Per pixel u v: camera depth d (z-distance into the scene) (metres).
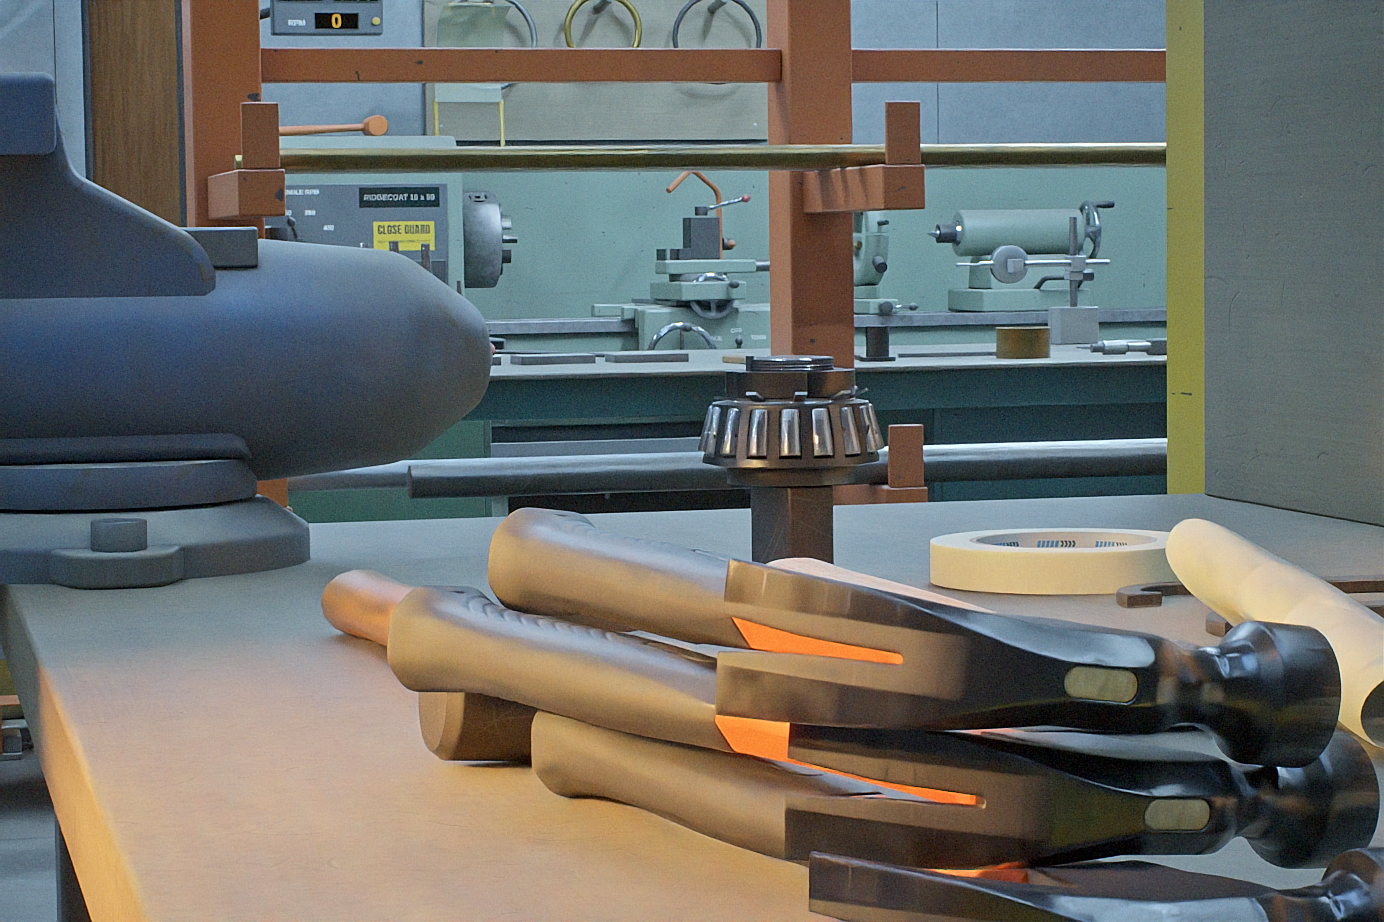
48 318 1.509
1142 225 9.075
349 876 0.775
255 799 0.886
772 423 1.404
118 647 1.234
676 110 8.864
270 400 1.534
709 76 3.862
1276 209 1.788
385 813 0.861
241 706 1.069
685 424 8.796
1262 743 0.653
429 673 0.884
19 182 1.506
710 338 8.089
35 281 1.511
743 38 8.897
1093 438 4.206
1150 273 9.091
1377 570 1.458
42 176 1.508
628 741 0.830
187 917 0.729
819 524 1.421
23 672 1.335
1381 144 1.662
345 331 1.543
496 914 0.728
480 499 6.169
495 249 8.148
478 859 0.794
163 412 1.524
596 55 3.827
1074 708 0.629
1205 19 1.875
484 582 1.458
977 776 0.638
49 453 1.519
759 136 8.927
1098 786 0.636
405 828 0.838
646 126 8.847
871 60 3.911
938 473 3.643
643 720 0.789
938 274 8.937
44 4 8.449
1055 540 1.460
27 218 1.508
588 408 3.976
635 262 8.723
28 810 6.107
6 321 1.504
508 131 8.753
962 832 0.639
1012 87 9.121
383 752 0.966
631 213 8.711
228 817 0.858
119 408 1.518
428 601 0.890
